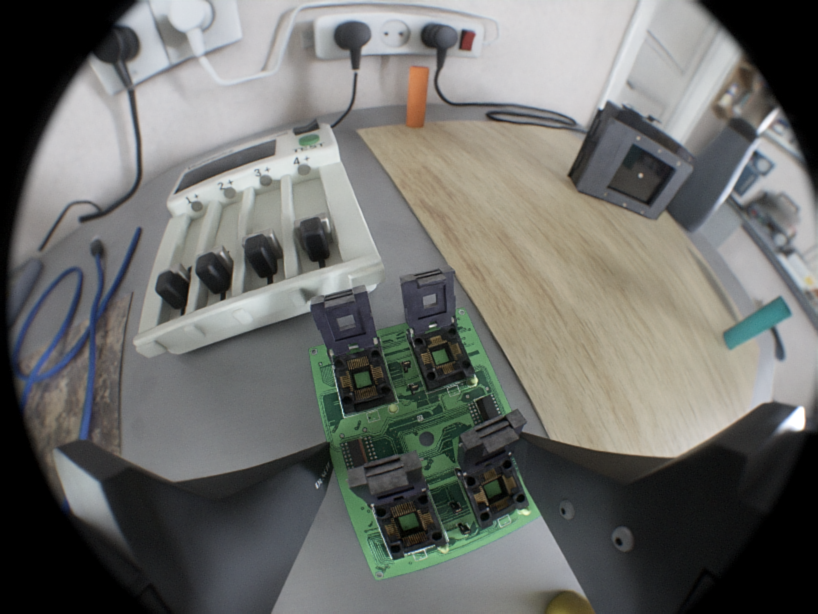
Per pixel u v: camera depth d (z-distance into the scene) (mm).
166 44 92
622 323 133
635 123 133
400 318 127
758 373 118
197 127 205
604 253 166
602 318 134
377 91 288
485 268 145
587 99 396
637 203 196
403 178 188
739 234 814
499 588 61
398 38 205
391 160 203
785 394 558
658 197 181
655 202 187
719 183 155
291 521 51
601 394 109
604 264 159
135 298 115
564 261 155
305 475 64
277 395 101
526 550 71
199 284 93
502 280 141
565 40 261
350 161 204
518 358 117
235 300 86
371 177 190
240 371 104
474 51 242
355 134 238
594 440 96
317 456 73
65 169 106
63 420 57
